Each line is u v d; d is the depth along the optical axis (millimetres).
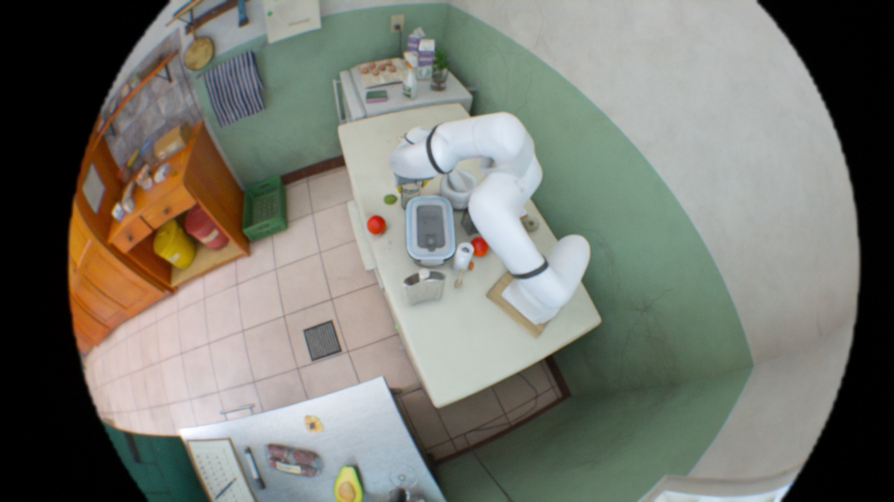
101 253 474
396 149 546
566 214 1035
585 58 639
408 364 1456
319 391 1297
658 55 427
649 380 826
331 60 1164
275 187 1719
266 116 1243
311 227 1705
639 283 794
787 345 296
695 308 601
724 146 389
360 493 467
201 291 1351
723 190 435
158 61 332
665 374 747
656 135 561
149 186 696
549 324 764
